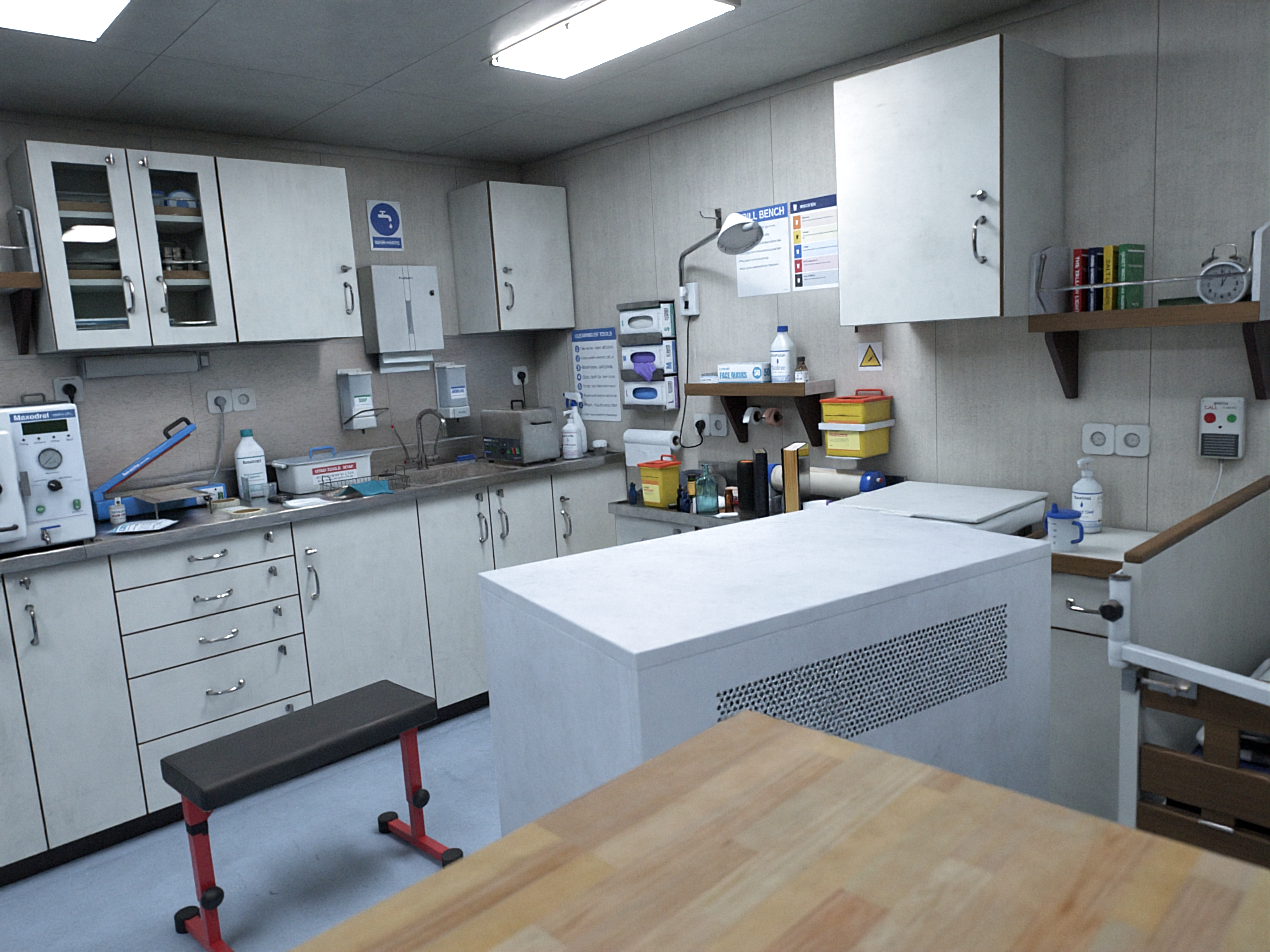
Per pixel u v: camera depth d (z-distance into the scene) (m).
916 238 2.342
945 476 2.783
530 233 3.774
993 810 0.830
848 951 0.654
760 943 0.669
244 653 2.819
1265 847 1.452
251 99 2.839
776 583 1.615
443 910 0.731
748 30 2.476
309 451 3.350
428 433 3.867
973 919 0.681
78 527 2.494
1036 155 2.282
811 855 0.777
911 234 2.350
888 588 1.559
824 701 1.505
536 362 4.229
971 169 2.210
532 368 4.216
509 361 4.126
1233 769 1.472
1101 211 2.350
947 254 2.286
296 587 2.918
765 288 3.183
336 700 2.418
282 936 2.187
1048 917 0.678
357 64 2.562
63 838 2.514
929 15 2.444
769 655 1.432
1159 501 2.349
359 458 3.387
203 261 2.939
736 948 0.665
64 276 2.656
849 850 0.781
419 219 3.774
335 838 2.620
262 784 2.062
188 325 3.184
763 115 3.085
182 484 3.114
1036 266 2.293
